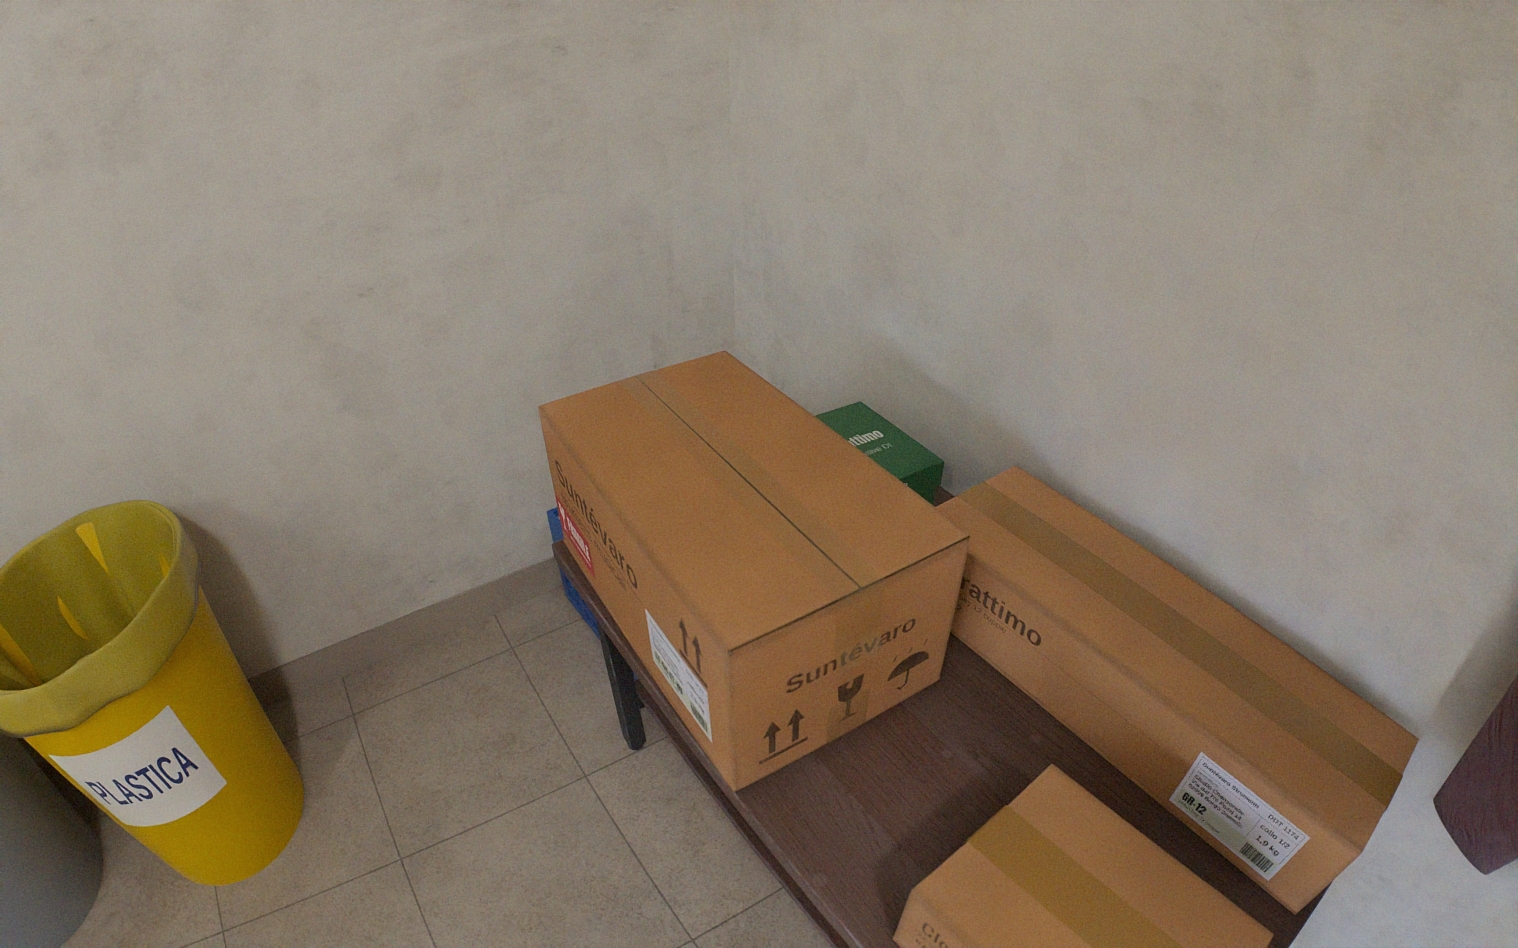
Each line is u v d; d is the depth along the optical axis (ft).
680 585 2.047
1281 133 1.724
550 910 3.167
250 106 2.581
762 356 4.622
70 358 2.553
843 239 3.601
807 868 2.030
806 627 1.985
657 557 2.138
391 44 2.810
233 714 2.918
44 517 2.740
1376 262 1.627
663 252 4.214
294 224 2.970
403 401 3.744
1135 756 2.163
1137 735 2.133
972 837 1.755
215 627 2.928
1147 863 1.644
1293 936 1.675
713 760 2.328
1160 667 2.098
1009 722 2.430
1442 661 1.742
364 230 3.190
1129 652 2.155
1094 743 2.307
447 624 4.574
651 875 3.346
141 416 2.894
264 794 3.114
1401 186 1.485
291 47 2.556
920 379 3.506
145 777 2.451
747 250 4.345
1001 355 3.029
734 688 1.953
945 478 3.599
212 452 3.208
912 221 3.169
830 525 2.245
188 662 2.604
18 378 2.418
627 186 3.878
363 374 3.538
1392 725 1.813
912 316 3.398
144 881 2.953
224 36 2.355
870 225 3.403
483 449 4.172
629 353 4.428
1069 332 2.692
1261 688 1.993
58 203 2.235
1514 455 1.427
